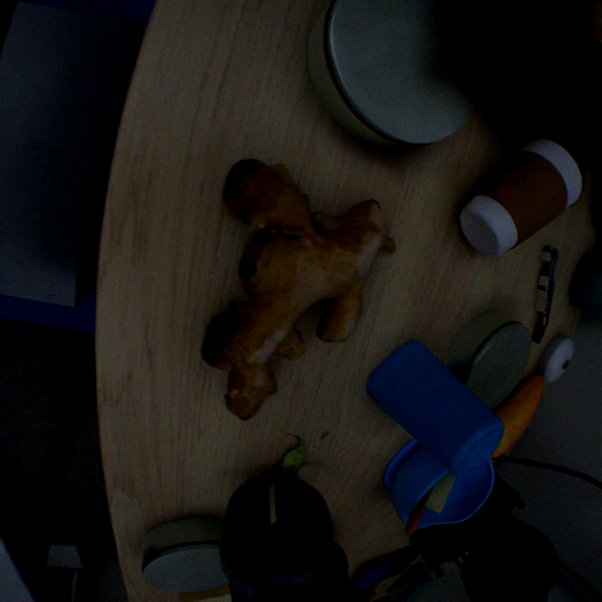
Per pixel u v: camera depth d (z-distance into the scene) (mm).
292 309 171
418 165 205
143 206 157
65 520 1153
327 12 128
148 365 186
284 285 163
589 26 93
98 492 1167
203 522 244
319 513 169
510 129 225
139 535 233
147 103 139
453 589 478
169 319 182
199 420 212
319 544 140
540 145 193
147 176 152
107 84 511
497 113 215
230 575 121
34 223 544
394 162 199
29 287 578
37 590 203
